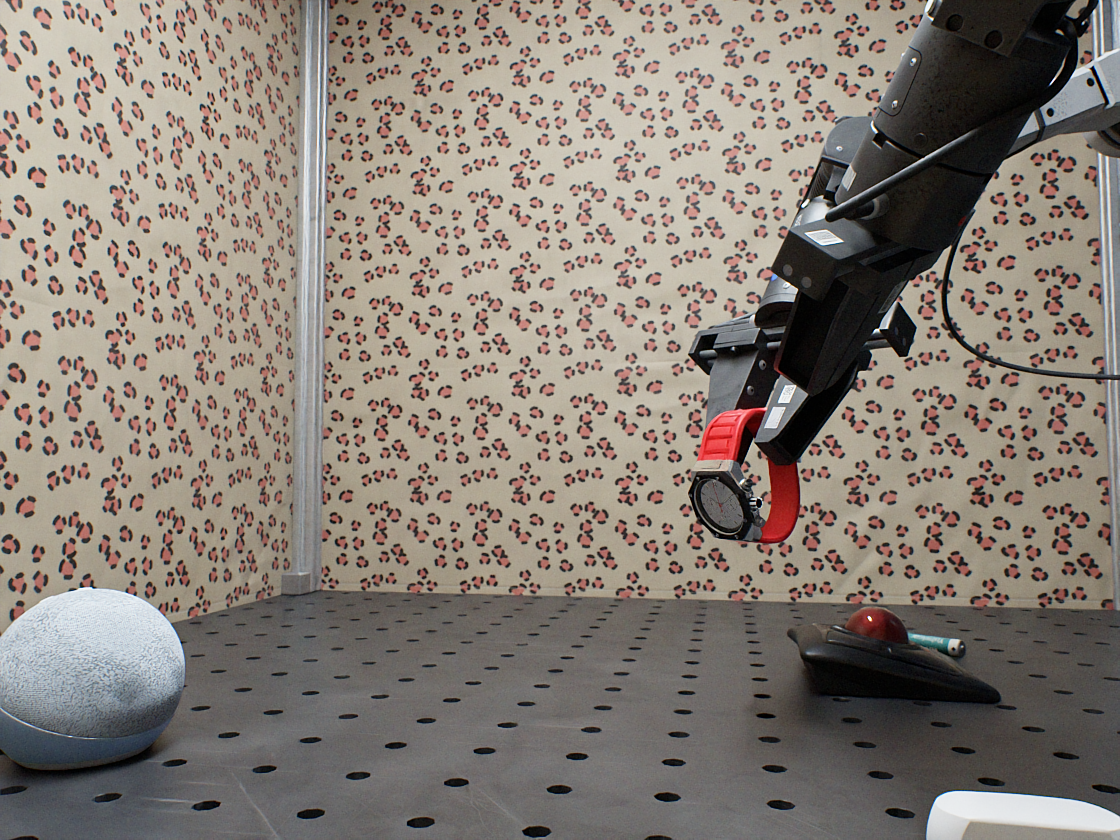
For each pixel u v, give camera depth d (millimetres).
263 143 1116
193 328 964
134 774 445
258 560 1091
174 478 927
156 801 408
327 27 1235
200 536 971
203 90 988
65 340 776
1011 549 1028
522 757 472
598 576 1122
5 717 437
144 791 421
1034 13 319
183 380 945
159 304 906
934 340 1059
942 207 376
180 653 494
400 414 1187
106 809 398
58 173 770
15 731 437
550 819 386
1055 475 1024
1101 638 822
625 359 1131
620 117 1151
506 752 480
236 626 896
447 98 1200
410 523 1175
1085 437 1020
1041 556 1022
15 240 723
